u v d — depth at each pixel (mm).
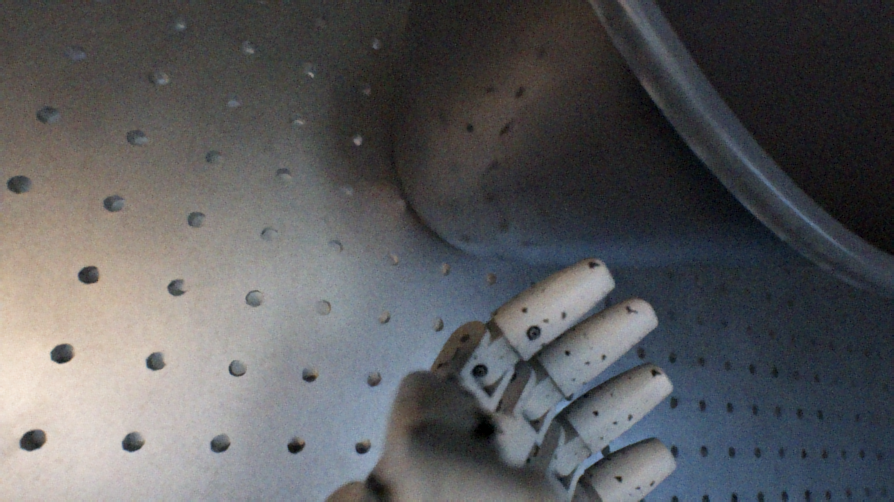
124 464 241
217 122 297
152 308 261
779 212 89
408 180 291
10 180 244
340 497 70
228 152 296
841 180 213
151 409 251
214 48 305
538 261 253
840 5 237
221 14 312
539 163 147
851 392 580
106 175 263
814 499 503
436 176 230
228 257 284
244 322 281
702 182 107
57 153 255
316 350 297
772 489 474
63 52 266
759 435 482
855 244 95
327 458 287
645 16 78
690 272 483
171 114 285
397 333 324
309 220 311
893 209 179
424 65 184
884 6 222
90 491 233
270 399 279
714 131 82
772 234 113
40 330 237
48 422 231
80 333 244
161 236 270
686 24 303
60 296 243
